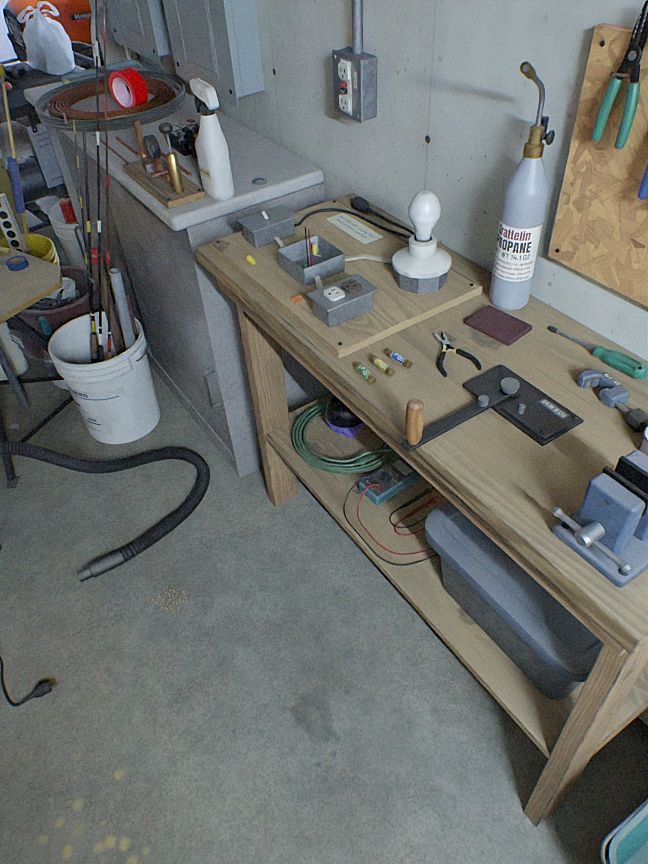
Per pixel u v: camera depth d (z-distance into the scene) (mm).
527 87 1096
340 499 1690
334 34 1454
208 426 2248
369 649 1732
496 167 1224
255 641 1764
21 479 2235
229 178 1558
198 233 1596
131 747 1583
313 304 1212
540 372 1112
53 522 2093
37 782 1537
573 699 1297
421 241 1233
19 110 2892
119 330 2293
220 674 1703
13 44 4415
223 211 1595
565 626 1179
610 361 1100
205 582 1905
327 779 1510
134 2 2030
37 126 2984
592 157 1028
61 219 2956
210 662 1728
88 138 1926
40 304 2444
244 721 1613
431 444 1002
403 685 1659
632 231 1023
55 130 2398
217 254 1447
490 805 1457
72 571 1955
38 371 2661
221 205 1584
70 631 1813
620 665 924
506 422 1029
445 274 1273
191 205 1578
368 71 1372
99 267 2004
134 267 2195
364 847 1411
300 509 2082
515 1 1048
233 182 1661
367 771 1518
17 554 2010
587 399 1058
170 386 2504
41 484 2213
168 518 2032
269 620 1807
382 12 1303
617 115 965
